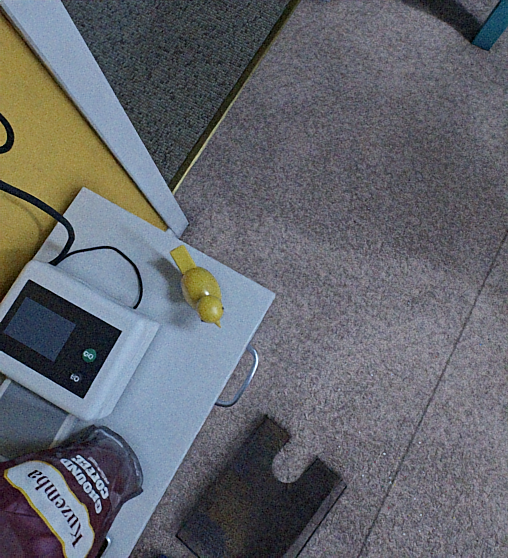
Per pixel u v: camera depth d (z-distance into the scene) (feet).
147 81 3.644
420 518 2.853
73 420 1.460
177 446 1.503
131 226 1.690
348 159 3.454
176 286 1.633
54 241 1.680
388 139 3.490
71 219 1.700
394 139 3.490
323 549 2.818
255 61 3.662
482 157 3.444
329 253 3.278
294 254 3.280
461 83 3.600
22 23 1.113
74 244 1.677
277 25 3.743
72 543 0.966
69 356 1.350
